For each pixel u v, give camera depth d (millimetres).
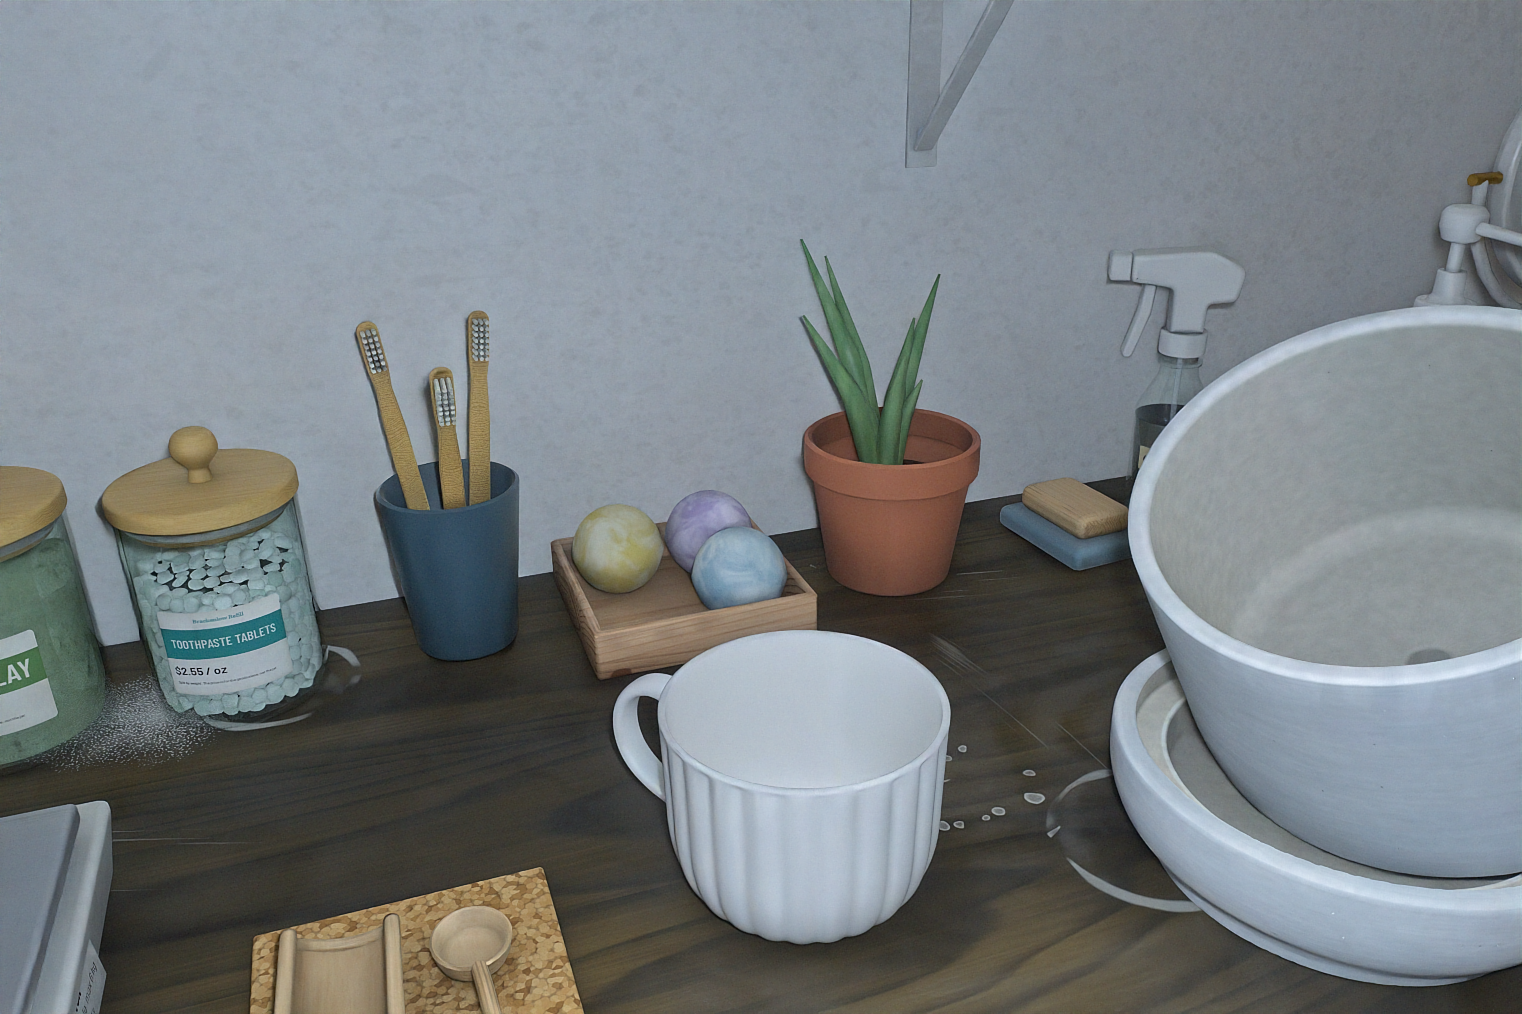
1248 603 572
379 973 456
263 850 543
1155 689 568
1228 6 816
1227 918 483
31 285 635
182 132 632
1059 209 832
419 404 730
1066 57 790
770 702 550
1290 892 437
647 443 792
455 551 655
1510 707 385
